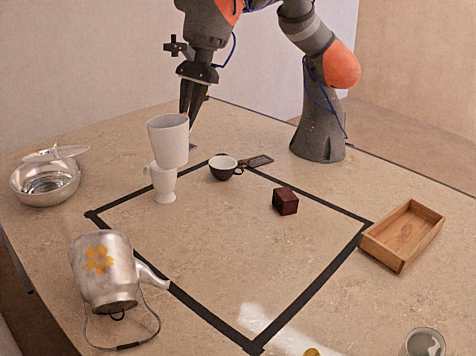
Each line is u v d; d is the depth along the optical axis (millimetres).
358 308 701
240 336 633
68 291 683
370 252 855
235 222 972
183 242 881
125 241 663
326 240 918
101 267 596
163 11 2126
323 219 1003
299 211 1035
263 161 1299
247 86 3116
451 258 838
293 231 948
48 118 1782
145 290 723
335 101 1302
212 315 678
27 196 888
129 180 1129
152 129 658
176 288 739
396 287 754
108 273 595
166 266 798
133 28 2007
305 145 1334
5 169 1122
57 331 1313
